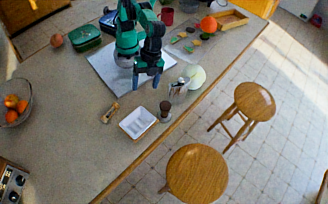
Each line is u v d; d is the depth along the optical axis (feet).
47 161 1.856
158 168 4.795
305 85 7.082
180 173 2.811
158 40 1.391
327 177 2.388
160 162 4.896
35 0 7.436
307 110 6.258
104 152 1.999
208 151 3.045
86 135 2.098
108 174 1.860
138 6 1.428
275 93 6.627
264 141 5.410
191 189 2.669
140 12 1.411
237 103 3.679
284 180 4.657
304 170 4.825
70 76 2.610
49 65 2.727
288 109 6.217
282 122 5.863
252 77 7.017
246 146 5.292
